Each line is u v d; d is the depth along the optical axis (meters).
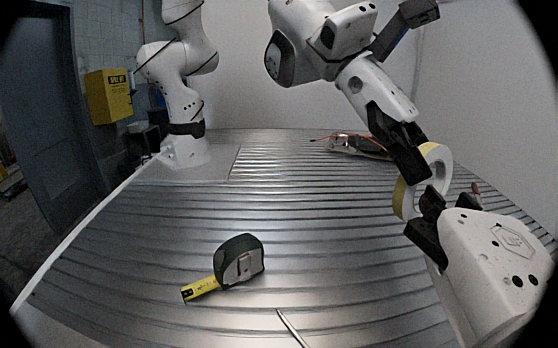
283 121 1.043
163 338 0.179
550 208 0.246
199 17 0.431
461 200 0.166
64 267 0.232
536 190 0.305
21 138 0.869
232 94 0.969
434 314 0.192
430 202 0.160
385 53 0.202
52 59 1.042
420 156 0.180
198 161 0.602
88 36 1.296
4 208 1.370
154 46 0.410
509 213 0.363
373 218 0.396
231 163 0.620
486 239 0.079
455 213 0.108
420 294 0.226
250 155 0.707
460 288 0.073
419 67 0.866
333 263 0.298
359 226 0.380
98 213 0.381
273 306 0.234
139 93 2.409
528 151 0.337
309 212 0.420
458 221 0.102
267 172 0.588
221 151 0.715
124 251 0.296
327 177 0.563
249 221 0.392
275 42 0.281
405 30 0.177
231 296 0.246
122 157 2.143
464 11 0.473
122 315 0.201
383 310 0.216
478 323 0.051
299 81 0.333
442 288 0.090
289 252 0.321
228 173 0.559
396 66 0.891
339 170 0.609
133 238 0.327
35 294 0.171
